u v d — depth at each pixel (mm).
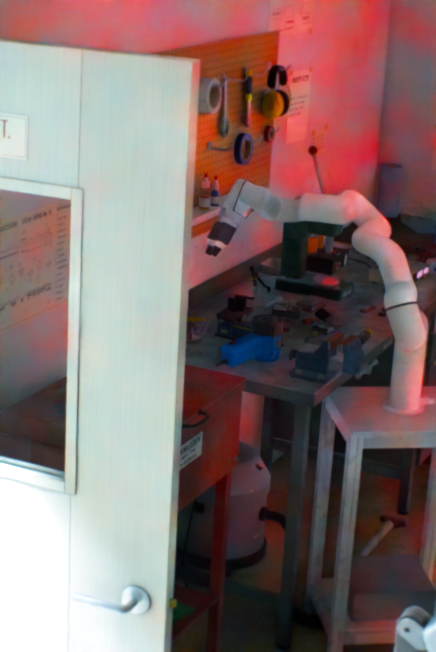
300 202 4234
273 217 4364
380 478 5847
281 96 5098
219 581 4372
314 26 5499
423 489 5764
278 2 5141
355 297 5168
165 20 4392
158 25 4357
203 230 4879
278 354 4446
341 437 5599
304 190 5724
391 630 4392
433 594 4425
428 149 6355
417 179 6415
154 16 4323
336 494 5673
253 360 4447
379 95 6339
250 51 4953
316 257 5407
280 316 4891
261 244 5424
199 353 4469
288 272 5194
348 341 4275
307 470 5884
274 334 4391
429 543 4678
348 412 4277
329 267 5395
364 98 6167
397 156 6429
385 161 6461
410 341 4148
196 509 4848
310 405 4216
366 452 5567
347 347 4245
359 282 5359
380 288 5298
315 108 5668
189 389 4075
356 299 5144
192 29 4569
